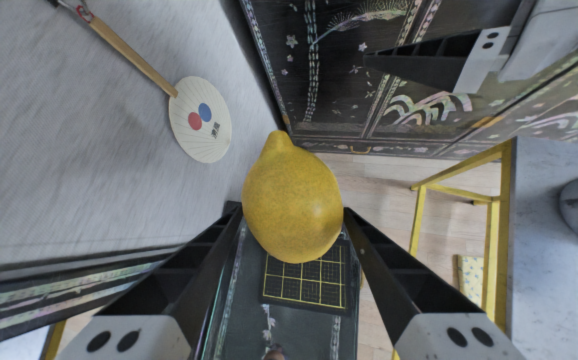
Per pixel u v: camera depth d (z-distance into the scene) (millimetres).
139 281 60
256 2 407
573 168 441
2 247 171
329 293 401
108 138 244
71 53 203
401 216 1052
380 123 778
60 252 209
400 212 1060
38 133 185
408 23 403
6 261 174
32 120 181
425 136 823
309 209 90
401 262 80
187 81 336
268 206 90
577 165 441
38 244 192
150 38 285
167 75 319
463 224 981
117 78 247
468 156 942
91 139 227
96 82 226
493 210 861
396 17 396
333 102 692
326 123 839
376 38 444
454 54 113
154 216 320
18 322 155
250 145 672
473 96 569
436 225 1004
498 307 418
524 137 482
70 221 215
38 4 178
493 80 506
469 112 638
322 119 812
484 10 362
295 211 88
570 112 574
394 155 1060
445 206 1023
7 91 166
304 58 527
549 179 444
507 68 94
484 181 1022
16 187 175
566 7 79
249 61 603
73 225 218
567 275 387
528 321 378
